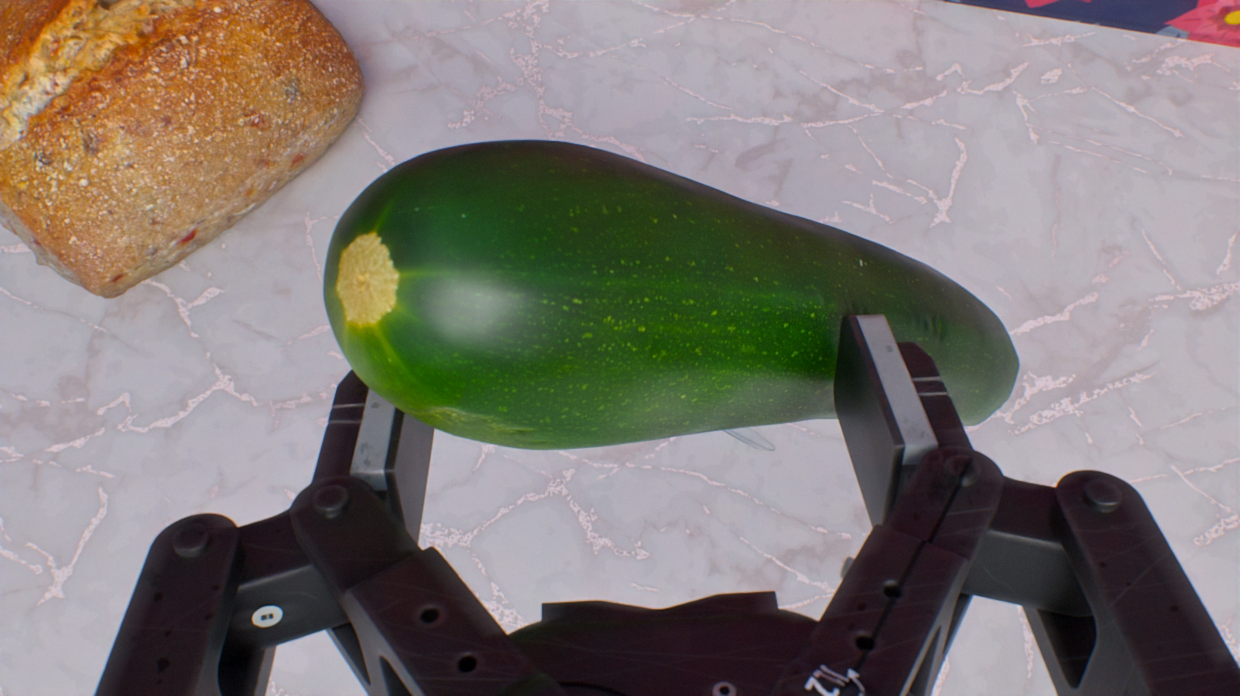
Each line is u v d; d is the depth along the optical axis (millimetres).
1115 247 596
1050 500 156
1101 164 613
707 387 173
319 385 554
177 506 531
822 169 606
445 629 127
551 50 626
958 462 154
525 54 625
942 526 146
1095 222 600
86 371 553
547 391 151
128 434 542
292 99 537
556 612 138
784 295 181
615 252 151
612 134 609
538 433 159
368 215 146
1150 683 125
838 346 195
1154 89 631
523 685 120
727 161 606
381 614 129
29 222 511
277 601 150
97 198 505
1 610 512
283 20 537
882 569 134
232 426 545
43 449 538
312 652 510
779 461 549
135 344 558
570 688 128
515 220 144
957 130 617
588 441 167
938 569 133
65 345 557
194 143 512
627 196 157
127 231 516
